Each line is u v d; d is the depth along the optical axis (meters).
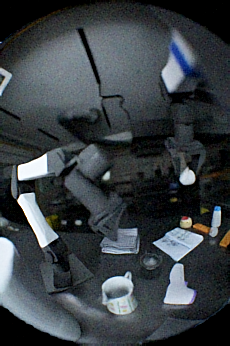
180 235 0.405
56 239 0.287
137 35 0.534
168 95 0.175
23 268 0.074
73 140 4.193
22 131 2.365
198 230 0.394
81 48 0.723
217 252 0.187
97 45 0.722
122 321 0.066
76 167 0.236
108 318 0.079
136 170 7.571
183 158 3.631
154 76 1.426
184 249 0.297
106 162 0.208
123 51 0.877
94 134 4.022
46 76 1.046
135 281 0.221
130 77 1.491
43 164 0.238
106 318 0.079
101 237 0.577
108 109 2.548
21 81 0.852
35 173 0.258
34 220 0.263
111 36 0.571
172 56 0.069
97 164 0.207
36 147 3.473
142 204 2.838
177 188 2.712
